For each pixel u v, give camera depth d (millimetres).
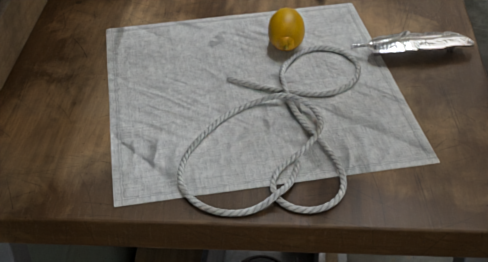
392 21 1055
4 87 962
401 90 931
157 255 1680
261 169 827
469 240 758
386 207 779
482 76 949
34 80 971
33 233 796
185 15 1084
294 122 888
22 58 1011
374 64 974
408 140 857
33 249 1139
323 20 1060
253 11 1087
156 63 991
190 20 1071
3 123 905
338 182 809
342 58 987
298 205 785
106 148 864
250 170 826
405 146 849
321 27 1046
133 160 845
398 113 895
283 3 1102
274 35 978
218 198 796
